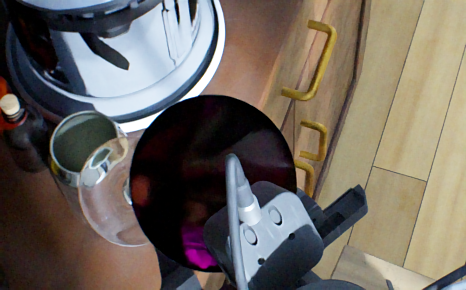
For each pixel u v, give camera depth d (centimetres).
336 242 180.0
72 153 81.4
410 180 186.0
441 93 194.8
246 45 92.4
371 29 201.1
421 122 191.7
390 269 84.0
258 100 89.8
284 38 92.9
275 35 93.0
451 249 180.0
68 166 82.0
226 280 101.4
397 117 192.0
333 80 150.8
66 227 83.6
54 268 81.9
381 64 197.4
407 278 83.7
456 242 180.6
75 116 75.9
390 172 186.6
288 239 48.1
